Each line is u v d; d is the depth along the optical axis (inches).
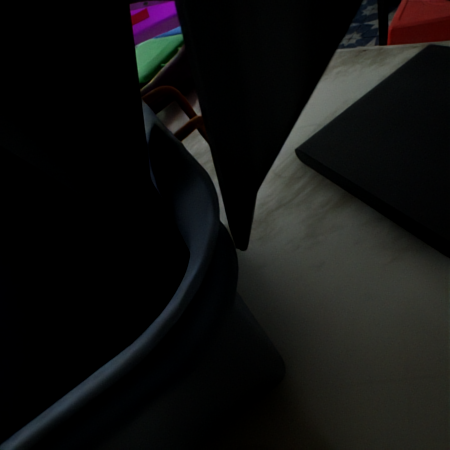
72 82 2.62
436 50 9.45
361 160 8.21
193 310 2.40
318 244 8.08
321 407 5.97
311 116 11.22
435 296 6.23
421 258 6.77
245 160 2.10
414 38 32.12
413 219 6.67
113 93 3.13
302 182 9.56
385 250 7.22
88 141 2.84
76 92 2.67
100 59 2.92
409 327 6.12
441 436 5.04
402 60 10.89
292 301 7.48
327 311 6.99
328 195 8.85
